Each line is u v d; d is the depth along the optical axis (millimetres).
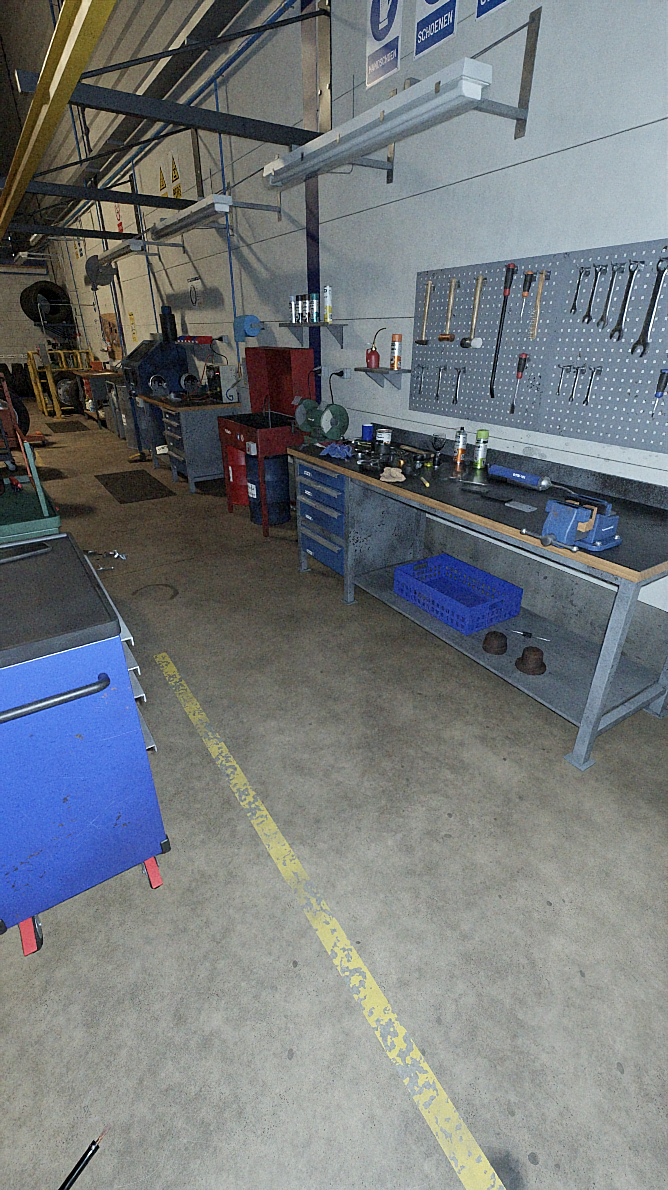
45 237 9125
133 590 3564
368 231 3296
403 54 2753
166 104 2882
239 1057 1281
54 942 1523
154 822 1539
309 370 4078
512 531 2044
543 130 2253
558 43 2123
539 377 2538
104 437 8640
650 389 2137
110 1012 1367
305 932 1540
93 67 6743
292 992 1403
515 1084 1234
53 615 1274
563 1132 1162
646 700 2234
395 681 2625
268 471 4499
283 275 4245
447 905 1609
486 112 2448
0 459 6398
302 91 3489
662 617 2350
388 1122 1177
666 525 2025
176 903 1620
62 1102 1213
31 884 1391
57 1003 1387
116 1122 1181
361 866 1726
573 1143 1147
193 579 3715
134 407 7137
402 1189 1088
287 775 2078
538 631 2708
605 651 1880
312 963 1465
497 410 2813
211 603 3387
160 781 2056
